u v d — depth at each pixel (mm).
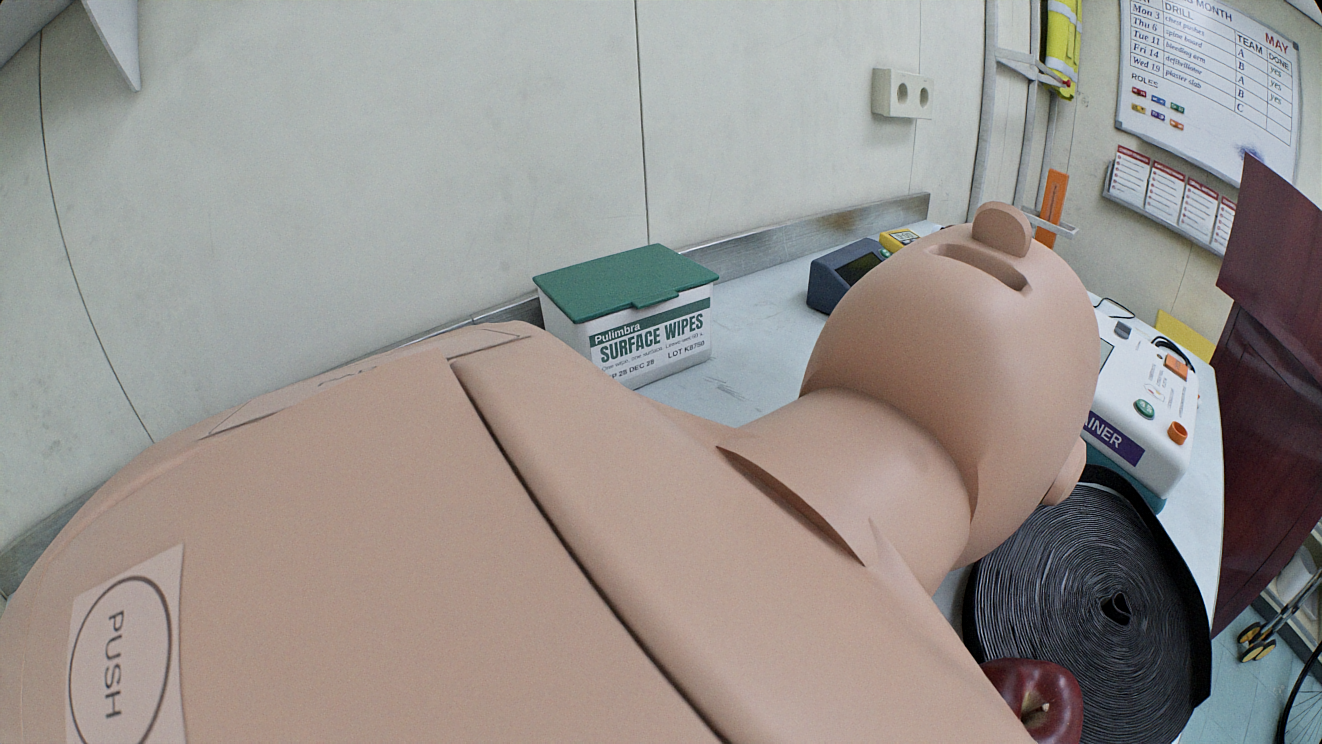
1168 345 462
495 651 54
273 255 322
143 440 283
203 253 275
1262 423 325
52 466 193
